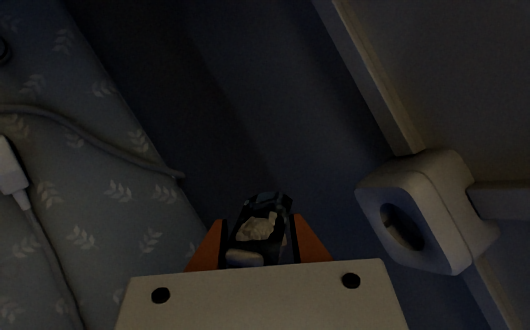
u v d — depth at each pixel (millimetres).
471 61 257
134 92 1094
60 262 434
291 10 373
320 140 452
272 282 159
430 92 295
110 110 457
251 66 490
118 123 459
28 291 424
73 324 435
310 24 362
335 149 437
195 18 546
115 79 1206
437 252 303
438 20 260
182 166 1111
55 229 434
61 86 443
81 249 441
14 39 432
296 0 360
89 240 444
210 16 508
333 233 555
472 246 302
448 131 301
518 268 318
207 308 151
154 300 153
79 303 438
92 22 1047
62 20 447
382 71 318
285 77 441
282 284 158
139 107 1147
